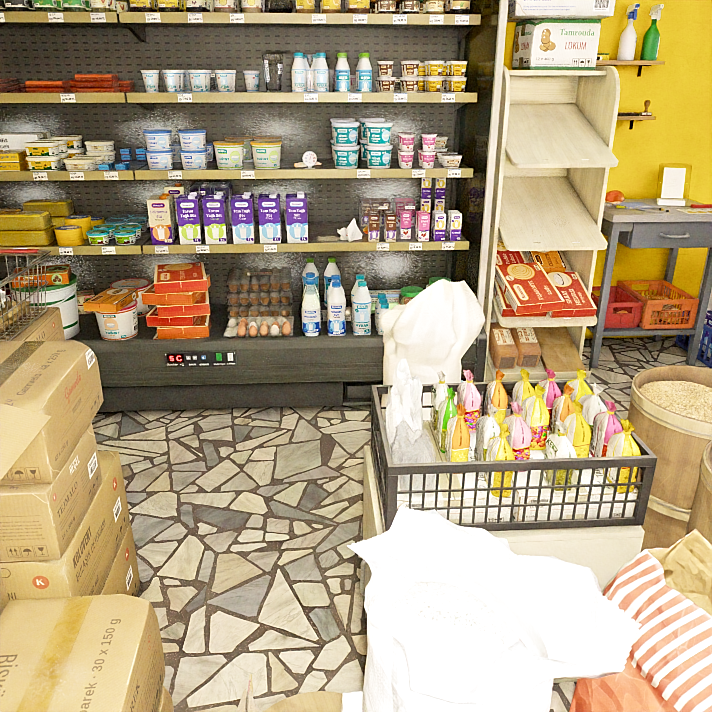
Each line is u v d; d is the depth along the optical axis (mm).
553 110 3069
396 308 1866
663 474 1649
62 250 2819
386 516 1432
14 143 2915
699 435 1559
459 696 631
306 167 2863
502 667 646
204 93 2651
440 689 640
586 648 669
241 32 2966
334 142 2802
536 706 704
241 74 3033
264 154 2766
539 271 3032
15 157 2706
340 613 1855
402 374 1605
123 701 1088
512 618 837
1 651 1179
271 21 2593
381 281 3460
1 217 2783
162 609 1868
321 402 2979
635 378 1773
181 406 2943
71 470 1435
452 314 1761
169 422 2886
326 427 2846
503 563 846
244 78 3040
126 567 1811
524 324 2909
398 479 1510
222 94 2657
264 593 1927
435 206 3258
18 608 1277
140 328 3109
